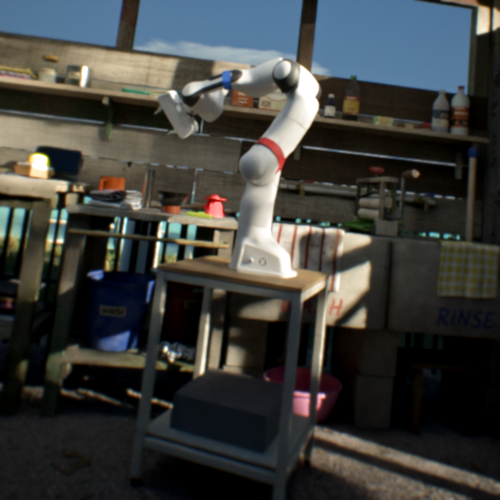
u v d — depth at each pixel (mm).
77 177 2192
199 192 2533
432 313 1999
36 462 1515
